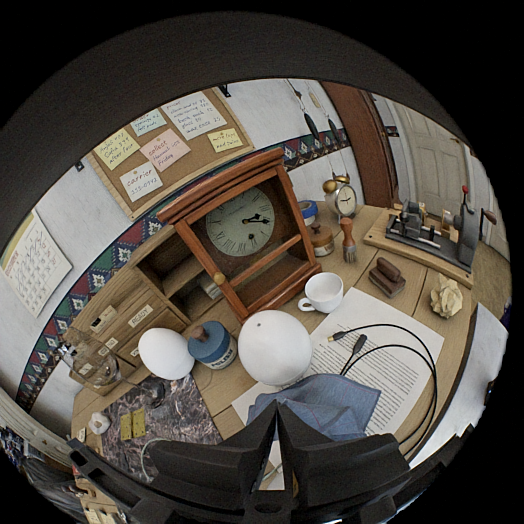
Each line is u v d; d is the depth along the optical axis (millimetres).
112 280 421
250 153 467
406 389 116
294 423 61
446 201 590
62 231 311
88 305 406
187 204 190
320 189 654
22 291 270
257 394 234
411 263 220
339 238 386
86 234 355
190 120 335
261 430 60
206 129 366
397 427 90
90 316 419
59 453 280
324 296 290
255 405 215
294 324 186
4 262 197
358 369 181
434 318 137
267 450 60
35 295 305
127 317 351
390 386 135
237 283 277
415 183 868
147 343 266
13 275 235
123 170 330
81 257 369
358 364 186
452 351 85
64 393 444
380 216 332
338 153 619
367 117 377
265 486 117
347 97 349
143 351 264
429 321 143
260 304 313
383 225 307
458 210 468
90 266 392
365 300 244
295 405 89
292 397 190
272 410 80
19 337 285
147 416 278
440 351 104
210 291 444
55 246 307
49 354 379
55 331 379
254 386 246
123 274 432
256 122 418
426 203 891
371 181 701
